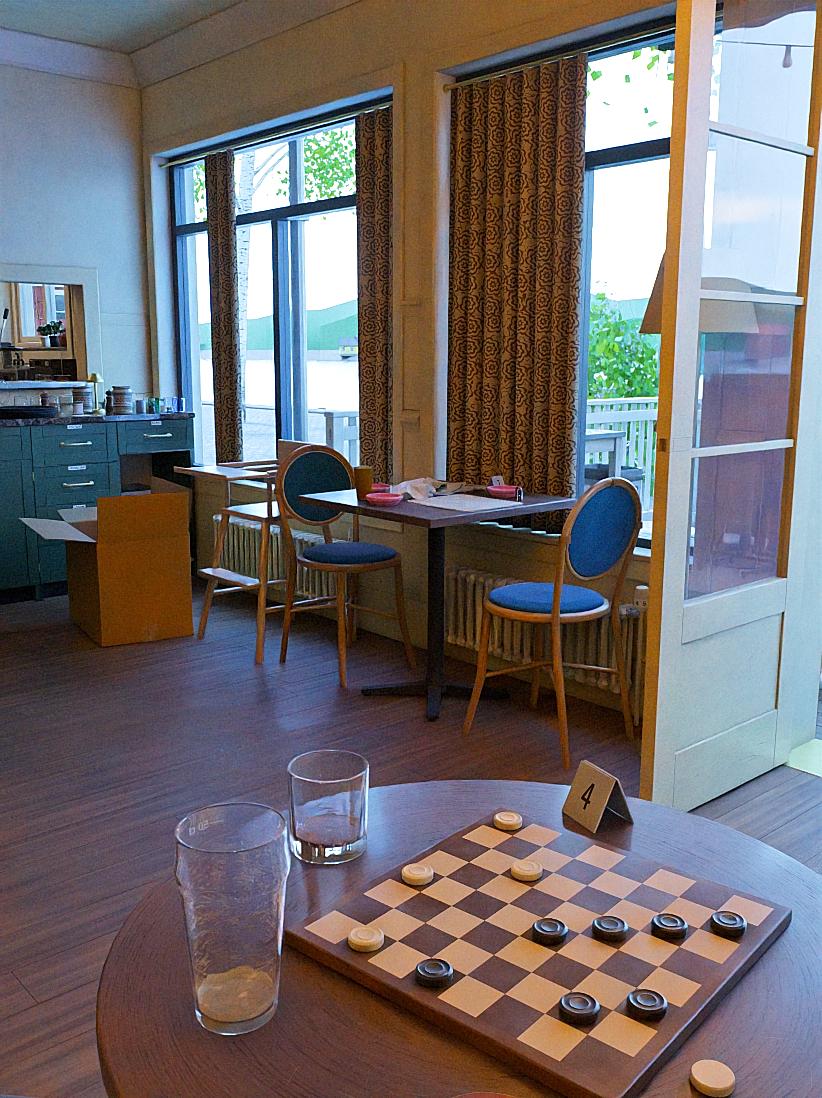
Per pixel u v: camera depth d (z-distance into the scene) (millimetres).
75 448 5156
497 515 3326
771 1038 759
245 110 4893
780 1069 726
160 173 5656
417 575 4348
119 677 3955
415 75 4005
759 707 2985
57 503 5130
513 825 1058
